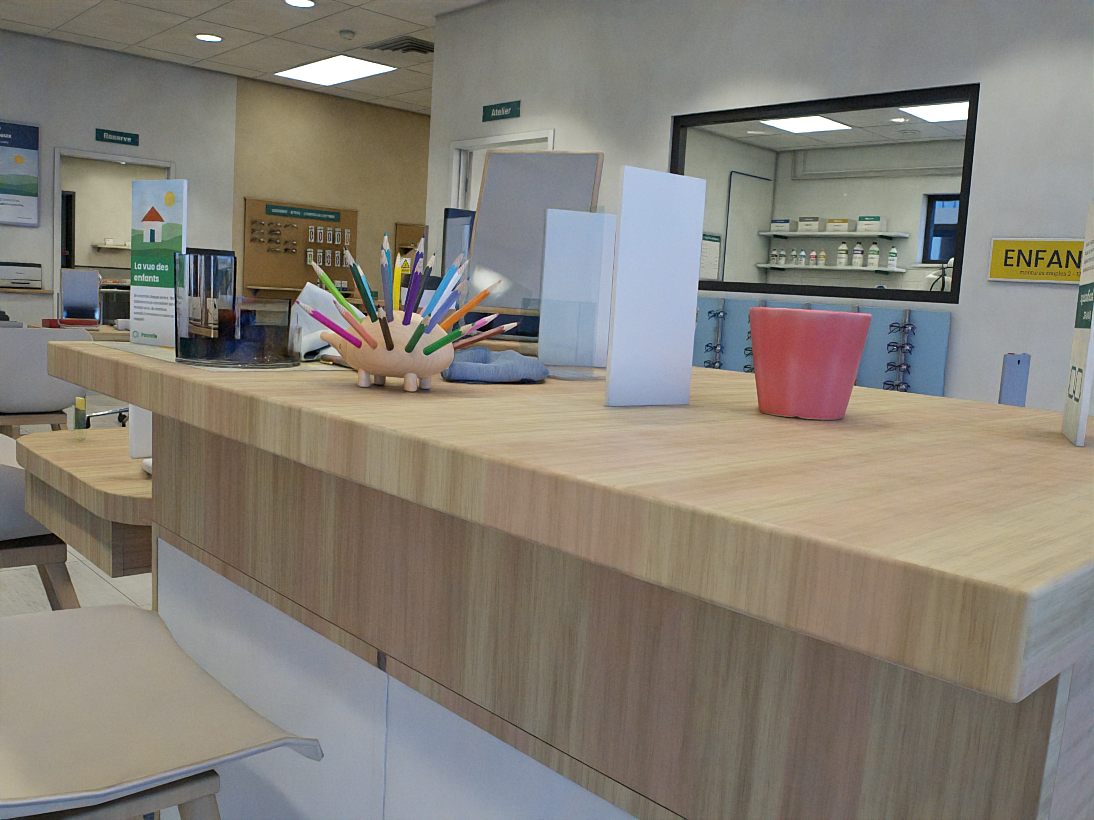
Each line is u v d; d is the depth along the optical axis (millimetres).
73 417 6744
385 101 9255
